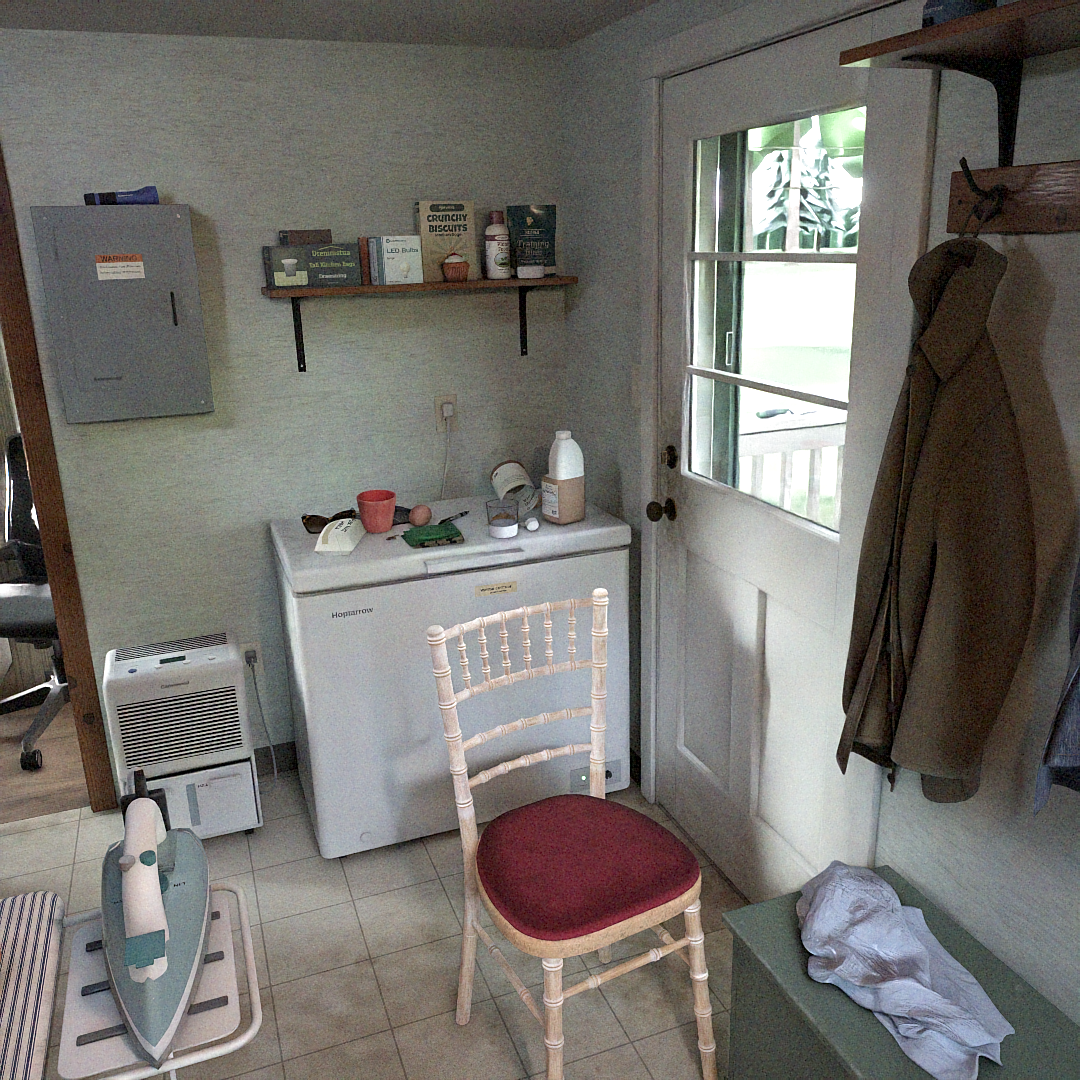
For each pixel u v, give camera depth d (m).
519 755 2.740
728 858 2.506
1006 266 1.367
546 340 3.050
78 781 3.094
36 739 3.173
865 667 1.605
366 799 2.605
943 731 1.497
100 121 2.472
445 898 2.494
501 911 1.735
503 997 2.163
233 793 2.695
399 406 2.939
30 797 3.012
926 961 1.541
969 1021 1.418
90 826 2.851
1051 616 1.443
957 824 1.688
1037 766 1.505
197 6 2.192
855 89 1.695
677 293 2.373
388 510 2.644
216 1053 0.920
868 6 1.634
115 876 1.057
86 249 2.445
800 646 2.104
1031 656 1.488
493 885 1.785
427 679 2.575
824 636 2.018
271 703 3.043
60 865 2.674
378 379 2.895
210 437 2.769
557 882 1.759
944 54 1.305
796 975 1.574
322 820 2.580
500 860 1.836
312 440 2.873
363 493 2.690
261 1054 2.031
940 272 1.439
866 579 1.534
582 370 2.975
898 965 1.547
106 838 2.791
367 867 2.627
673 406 2.467
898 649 1.552
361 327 2.838
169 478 2.759
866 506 1.812
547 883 1.758
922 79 1.519
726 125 2.082
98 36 2.423
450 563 2.470
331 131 2.670
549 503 2.693
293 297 2.745
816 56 1.780
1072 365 1.354
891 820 1.857
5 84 2.381
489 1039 2.051
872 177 1.684
